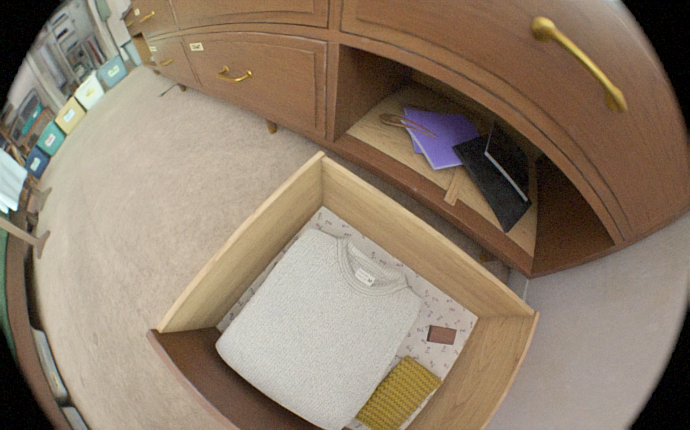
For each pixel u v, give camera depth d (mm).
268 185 526
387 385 323
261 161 558
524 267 322
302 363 266
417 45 163
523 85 122
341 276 353
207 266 246
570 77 76
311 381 252
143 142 585
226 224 473
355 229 481
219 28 256
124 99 781
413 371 337
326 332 302
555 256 264
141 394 239
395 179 383
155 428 196
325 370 264
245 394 227
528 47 89
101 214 438
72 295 284
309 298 324
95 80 681
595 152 98
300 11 180
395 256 459
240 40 269
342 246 389
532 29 71
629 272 96
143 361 289
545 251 301
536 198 406
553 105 111
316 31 206
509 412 180
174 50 377
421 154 415
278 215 338
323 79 277
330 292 336
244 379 266
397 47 179
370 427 279
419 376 332
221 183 520
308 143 596
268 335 280
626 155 62
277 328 288
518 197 379
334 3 158
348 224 485
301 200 381
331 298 332
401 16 139
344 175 335
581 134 103
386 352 295
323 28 199
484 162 392
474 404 215
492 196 364
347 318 318
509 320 300
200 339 275
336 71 254
